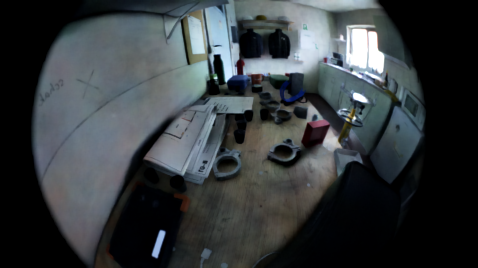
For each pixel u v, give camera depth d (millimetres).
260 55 2468
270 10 1746
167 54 446
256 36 2173
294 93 681
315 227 104
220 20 1145
